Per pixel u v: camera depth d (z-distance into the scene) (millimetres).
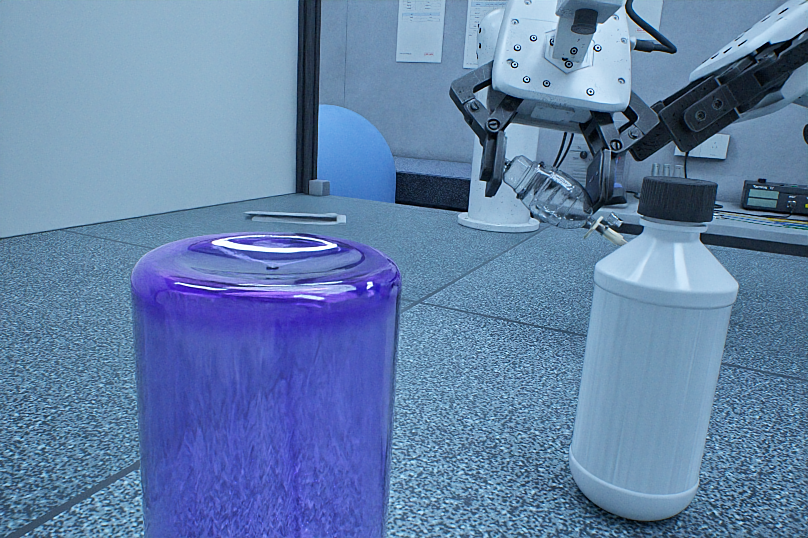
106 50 782
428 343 462
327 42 2919
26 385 360
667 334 241
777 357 476
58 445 302
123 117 820
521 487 290
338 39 2891
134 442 308
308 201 1095
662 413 249
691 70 2301
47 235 728
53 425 319
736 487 301
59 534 242
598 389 263
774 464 323
